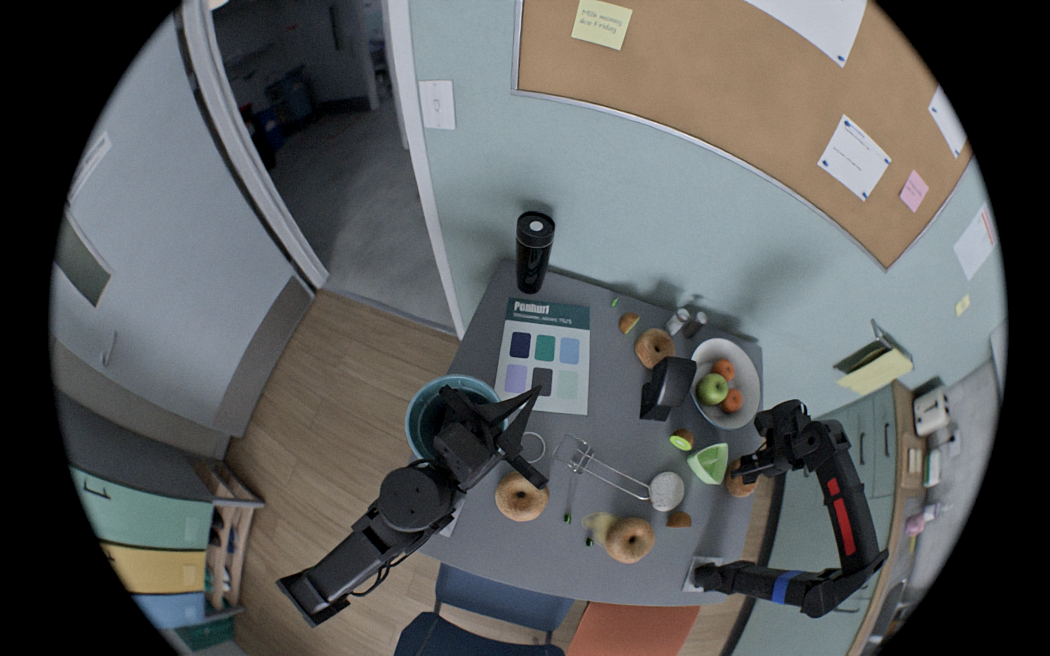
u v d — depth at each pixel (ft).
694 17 0.671
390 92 10.462
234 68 4.452
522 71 1.236
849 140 0.702
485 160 1.909
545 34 1.006
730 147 1.202
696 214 1.723
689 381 1.775
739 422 1.898
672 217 1.826
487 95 1.451
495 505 1.733
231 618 1.515
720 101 1.008
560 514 1.726
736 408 1.955
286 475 3.522
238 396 3.508
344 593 0.796
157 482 1.173
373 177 6.997
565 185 1.916
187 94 0.907
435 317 5.081
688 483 1.830
